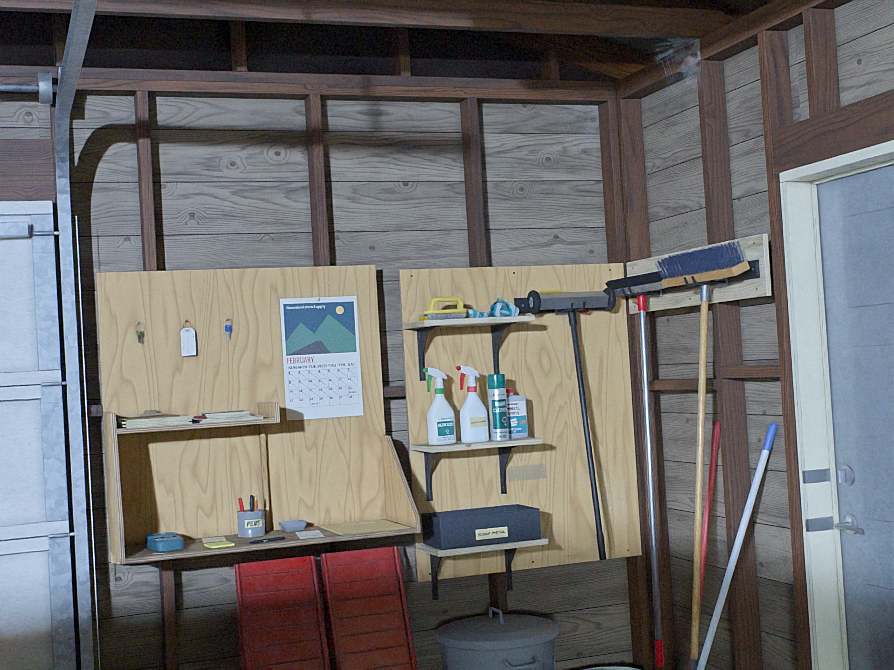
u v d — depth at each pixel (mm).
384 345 4596
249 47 4471
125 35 4323
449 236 4704
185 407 4233
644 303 4548
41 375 4044
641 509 4832
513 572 4732
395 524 4259
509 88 4719
